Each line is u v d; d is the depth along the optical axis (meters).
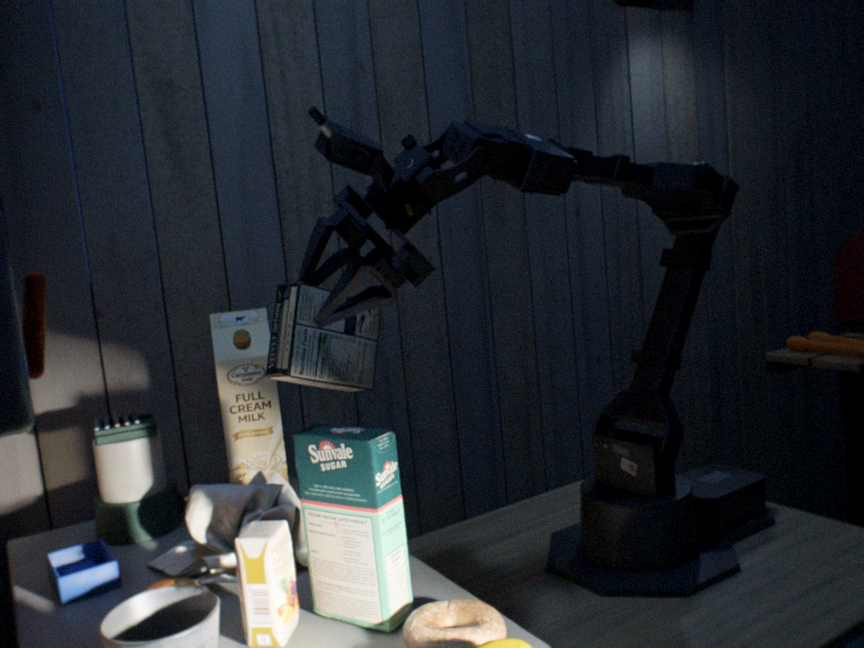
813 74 1.959
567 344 1.609
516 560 0.912
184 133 1.203
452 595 0.750
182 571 0.828
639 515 0.828
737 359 1.876
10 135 1.085
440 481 1.472
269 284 1.284
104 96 1.143
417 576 0.798
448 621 0.669
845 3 2.008
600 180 0.831
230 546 0.890
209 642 0.587
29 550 0.971
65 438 1.142
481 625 0.641
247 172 1.256
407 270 0.696
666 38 1.698
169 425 1.216
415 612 0.670
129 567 0.890
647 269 1.709
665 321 0.902
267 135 1.269
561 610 0.788
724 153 1.813
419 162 0.701
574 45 1.575
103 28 1.137
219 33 1.221
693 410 1.807
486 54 1.470
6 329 0.330
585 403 1.643
